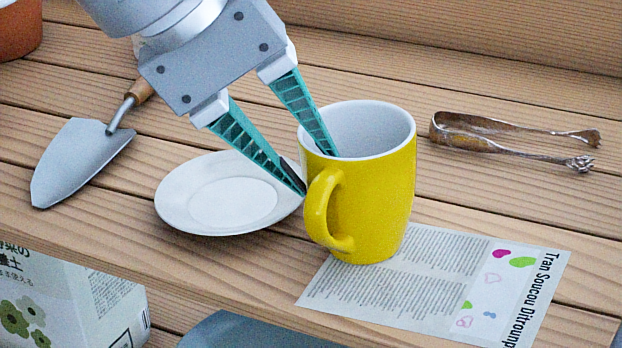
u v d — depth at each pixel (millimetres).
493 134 1008
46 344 1288
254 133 800
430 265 855
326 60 1162
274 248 893
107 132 1067
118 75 1181
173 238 917
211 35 741
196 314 1395
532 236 874
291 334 1318
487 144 971
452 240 879
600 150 970
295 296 839
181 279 870
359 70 1136
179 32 722
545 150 978
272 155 809
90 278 1225
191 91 761
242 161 983
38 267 1210
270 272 867
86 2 704
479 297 817
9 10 1193
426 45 1169
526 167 958
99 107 1121
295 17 1234
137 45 1189
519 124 1019
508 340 774
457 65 1127
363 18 1189
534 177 944
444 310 809
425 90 1089
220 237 912
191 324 1379
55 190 989
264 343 1314
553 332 777
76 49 1243
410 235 890
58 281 1210
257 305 837
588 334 771
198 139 1049
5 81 1193
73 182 997
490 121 1001
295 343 1312
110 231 934
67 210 967
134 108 1112
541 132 988
